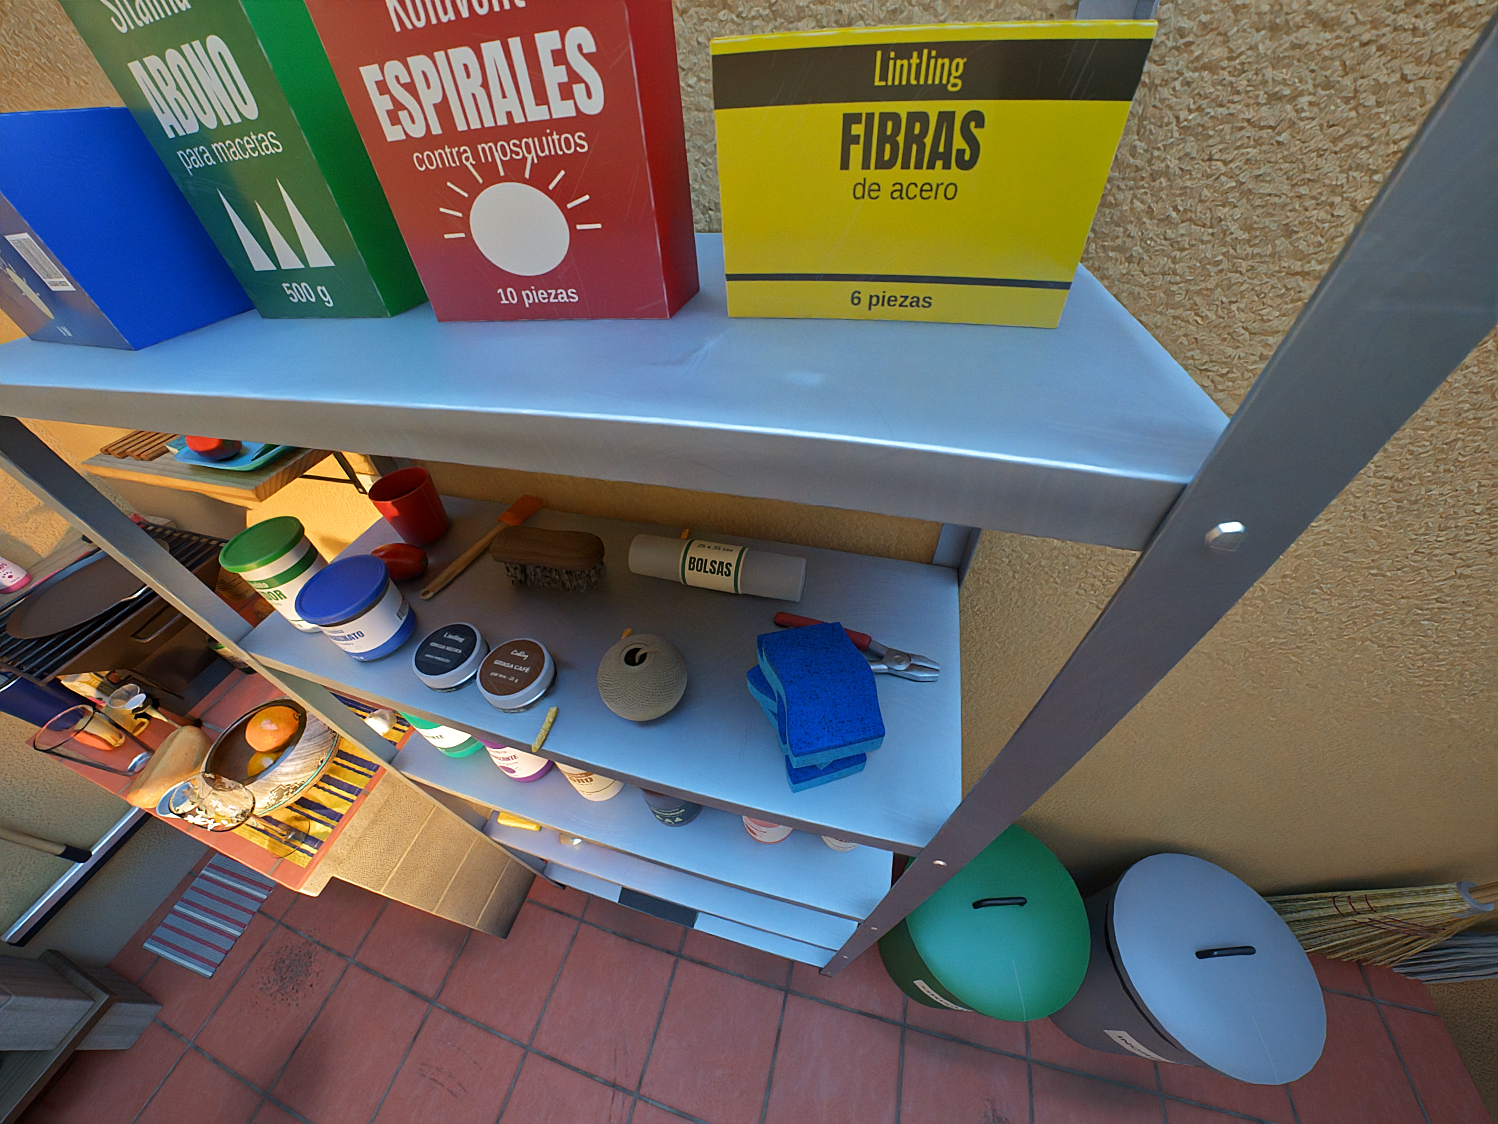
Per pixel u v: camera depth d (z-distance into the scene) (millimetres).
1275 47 249
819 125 170
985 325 210
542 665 470
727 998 1175
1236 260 321
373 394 191
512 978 1215
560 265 222
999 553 563
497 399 178
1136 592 148
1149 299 354
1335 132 264
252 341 268
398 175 207
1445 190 72
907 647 497
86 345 302
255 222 254
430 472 737
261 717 756
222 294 312
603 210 201
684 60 329
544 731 441
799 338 204
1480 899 696
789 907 911
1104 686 181
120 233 260
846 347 195
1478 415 335
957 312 208
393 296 273
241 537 496
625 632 520
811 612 537
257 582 482
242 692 960
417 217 219
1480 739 547
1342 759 640
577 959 1245
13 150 217
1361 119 257
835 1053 1086
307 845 739
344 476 809
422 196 211
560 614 552
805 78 161
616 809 719
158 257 278
